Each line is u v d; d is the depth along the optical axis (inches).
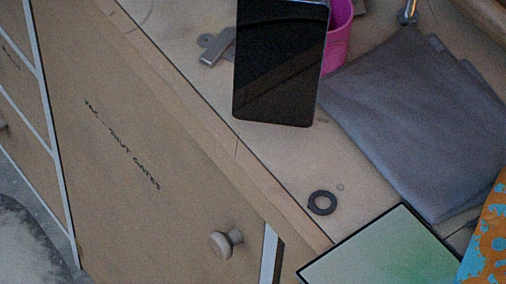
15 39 59.04
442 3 42.15
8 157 77.62
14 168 81.42
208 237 44.56
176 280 56.72
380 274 36.23
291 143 39.27
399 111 39.51
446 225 37.33
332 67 40.20
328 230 37.44
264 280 44.80
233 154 39.14
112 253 65.95
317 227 37.51
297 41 35.56
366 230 37.05
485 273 34.98
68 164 63.65
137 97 46.66
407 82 40.15
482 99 39.63
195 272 52.99
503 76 40.32
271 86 37.83
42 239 78.31
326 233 37.40
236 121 39.84
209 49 41.14
